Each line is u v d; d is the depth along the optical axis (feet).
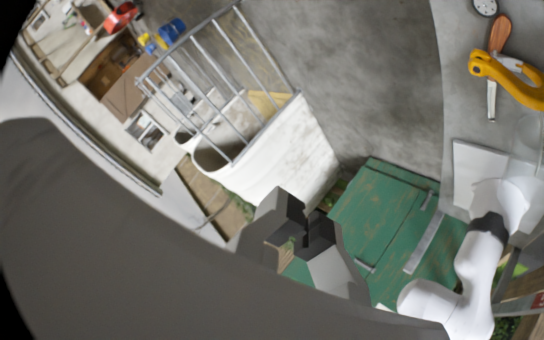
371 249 5.827
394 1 2.724
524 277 1.392
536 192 0.997
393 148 6.488
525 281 1.314
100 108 14.554
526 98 0.533
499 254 1.080
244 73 8.800
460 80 1.034
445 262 4.595
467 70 0.943
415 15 2.703
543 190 0.924
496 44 0.645
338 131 7.988
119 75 23.412
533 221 1.169
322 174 9.954
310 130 8.424
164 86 18.273
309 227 0.328
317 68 5.723
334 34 4.279
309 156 8.945
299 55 5.691
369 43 3.911
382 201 6.490
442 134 4.528
